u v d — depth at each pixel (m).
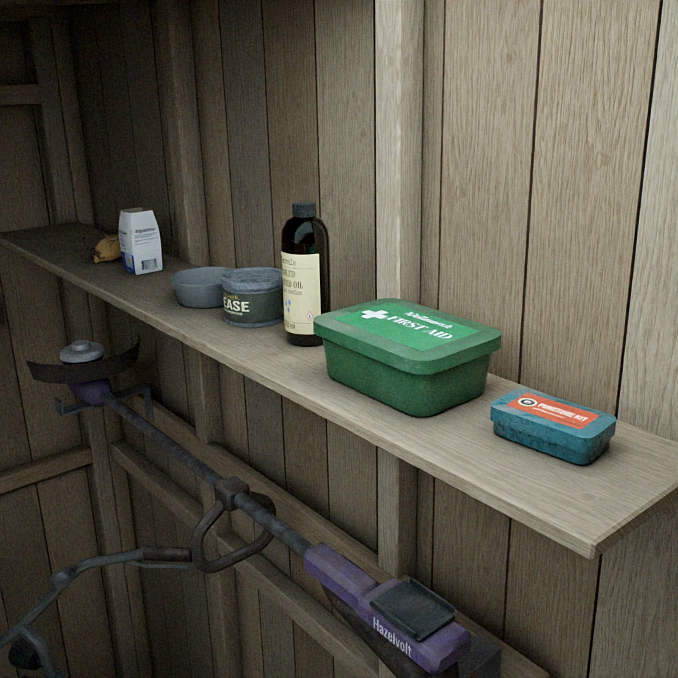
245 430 1.615
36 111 1.900
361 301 1.207
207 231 1.546
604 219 0.838
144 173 1.719
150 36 1.553
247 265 1.456
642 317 0.828
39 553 2.194
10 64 1.835
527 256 0.937
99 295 1.364
